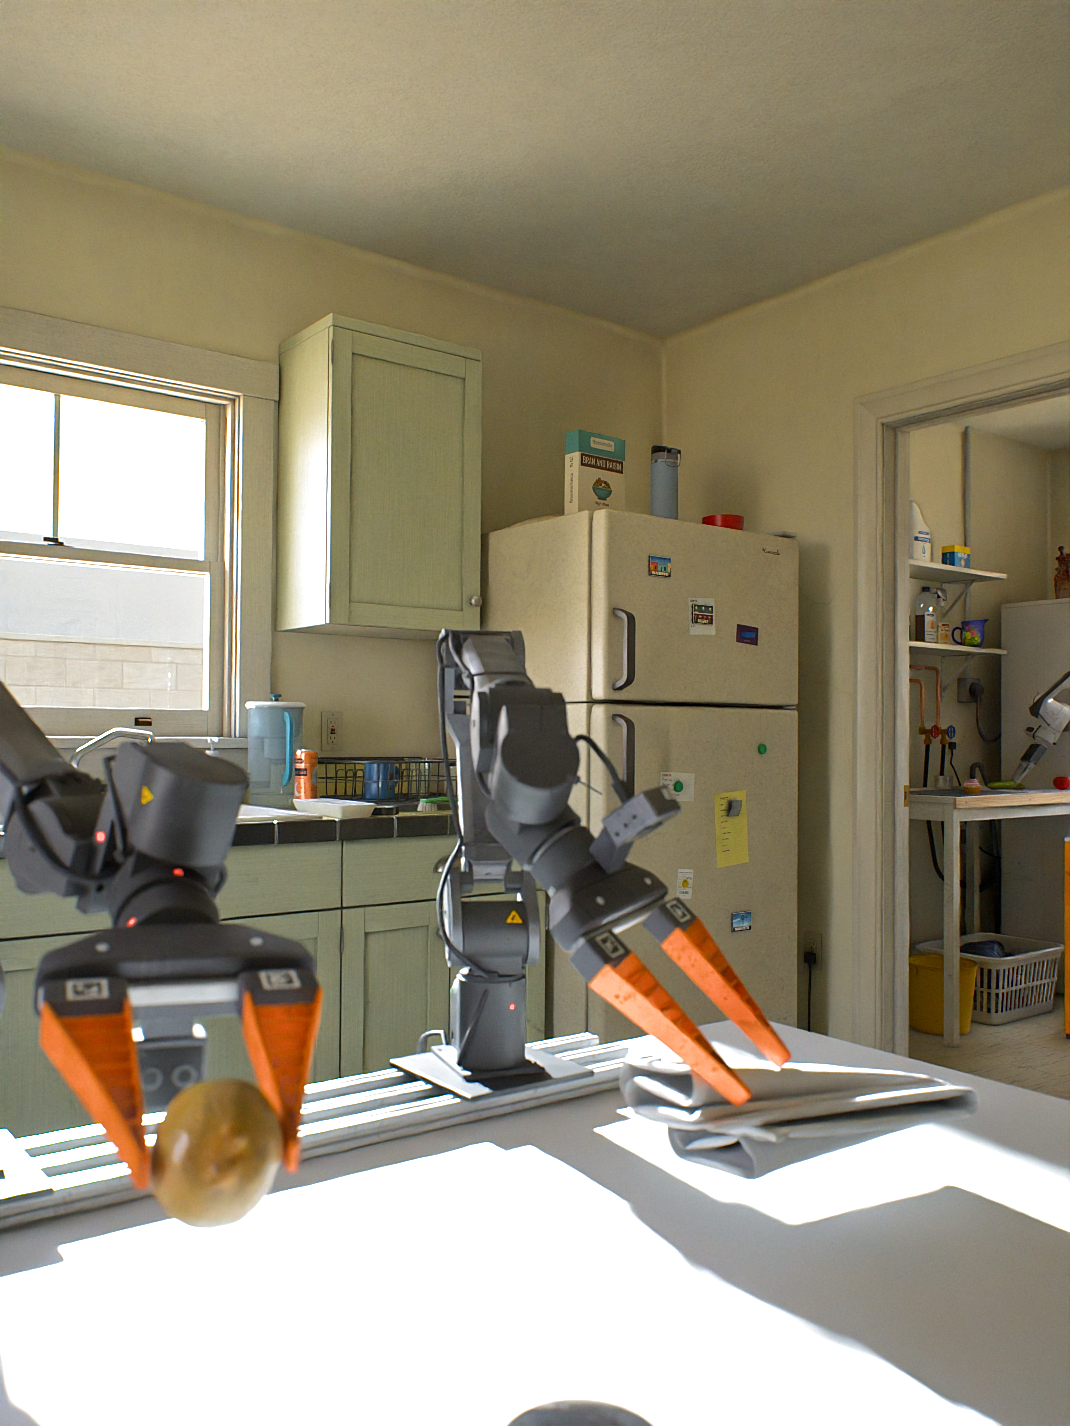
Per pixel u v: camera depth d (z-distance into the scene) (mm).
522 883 1112
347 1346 640
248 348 3251
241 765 3206
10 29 2376
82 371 2997
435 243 3399
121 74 2536
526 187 3046
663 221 3241
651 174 2969
